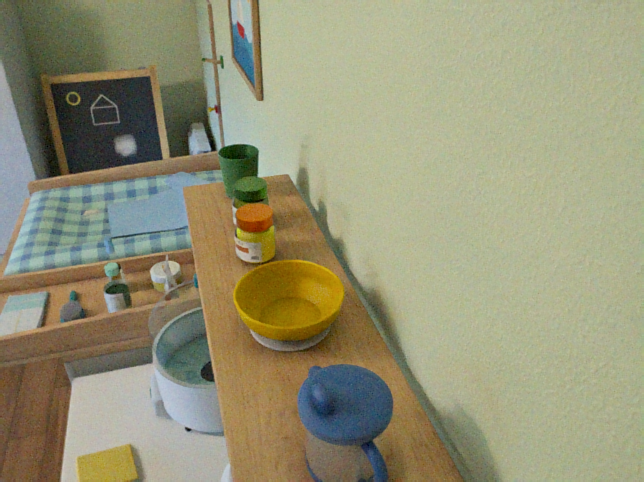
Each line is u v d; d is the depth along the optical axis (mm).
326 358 597
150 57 2815
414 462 484
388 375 575
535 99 327
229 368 583
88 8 2612
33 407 2163
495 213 388
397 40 503
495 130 373
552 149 319
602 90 275
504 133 363
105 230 1568
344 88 671
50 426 2084
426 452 493
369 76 584
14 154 2339
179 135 3076
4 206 2442
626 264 277
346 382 445
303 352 605
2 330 1202
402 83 506
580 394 326
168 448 1022
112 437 1042
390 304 627
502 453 428
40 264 1380
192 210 888
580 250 309
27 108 2436
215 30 1993
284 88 1002
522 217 358
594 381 313
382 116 566
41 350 1149
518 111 345
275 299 667
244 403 542
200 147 2623
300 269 675
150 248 1450
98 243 1446
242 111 1603
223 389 558
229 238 813
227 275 731
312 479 469
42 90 2741
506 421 415
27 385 2264
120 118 2634
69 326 1139
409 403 543
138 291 1353
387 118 554
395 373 578
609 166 278
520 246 365
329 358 597
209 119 2921
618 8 257
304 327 568
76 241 1505
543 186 332
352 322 649
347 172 710
